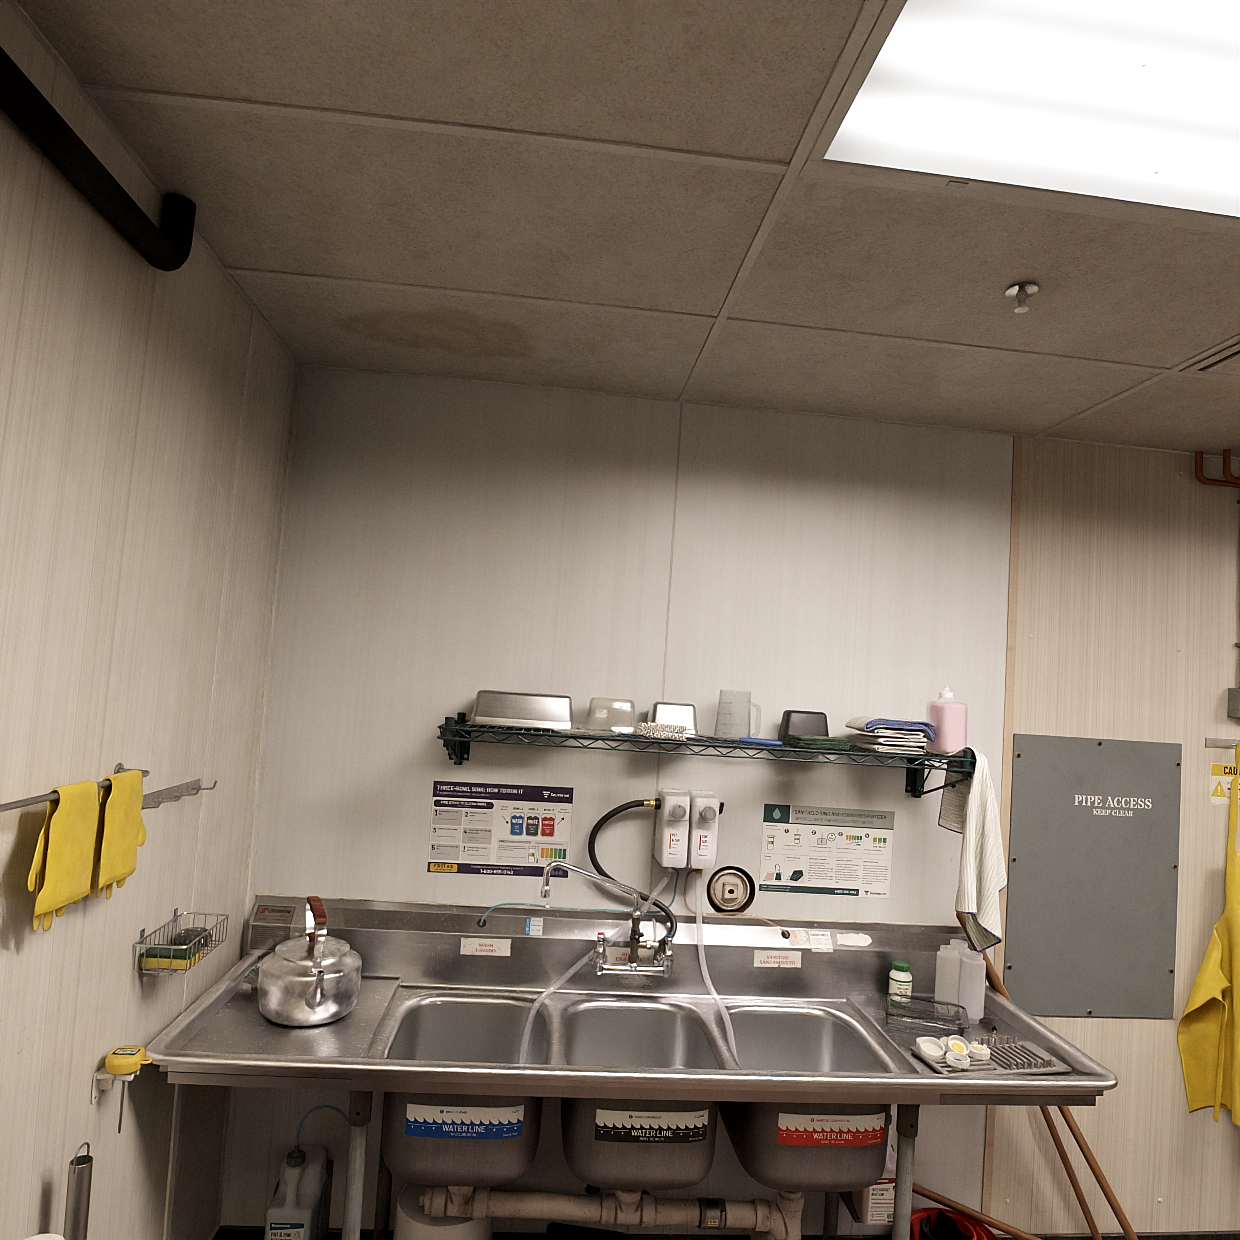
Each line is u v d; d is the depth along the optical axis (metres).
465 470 2.559
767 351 2.202
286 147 1.452
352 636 2.497
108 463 1.512
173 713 1.858
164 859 1.862
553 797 2.518
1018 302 1.765
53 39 1.214
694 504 2.616
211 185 1.584
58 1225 1.503
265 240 1.785
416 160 1.468
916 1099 1.895
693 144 1.375
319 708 2.475
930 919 2.598
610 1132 1.904
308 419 2.526
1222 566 2.764
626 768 2.544
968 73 1.168
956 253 1.651
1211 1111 2.640
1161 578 2.741
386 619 2.509
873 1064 2.177
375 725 2.486
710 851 2.430
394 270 1.888
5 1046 1.318
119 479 1.554
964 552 2.685
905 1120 1.953
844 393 2.467
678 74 1.216
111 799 1.472
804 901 2.566
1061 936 2.625
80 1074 1.554
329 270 1.907
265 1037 1.952
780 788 2.582
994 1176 2.563
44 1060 1.432
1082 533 2.726
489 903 2.482
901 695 2.636
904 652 2.646
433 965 2.408
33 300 1.259
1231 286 1.689
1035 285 1.738
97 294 1.431
